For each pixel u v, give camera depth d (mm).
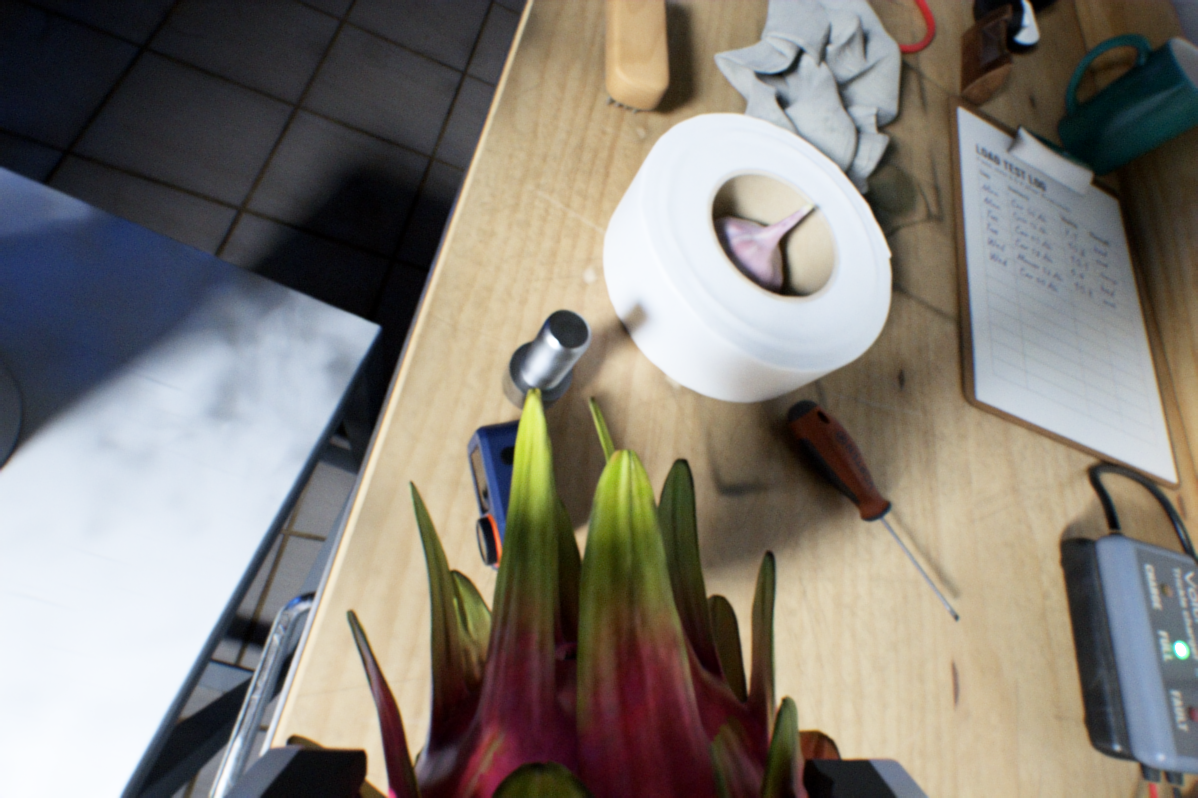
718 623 155
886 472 338
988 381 392
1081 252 495
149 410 380
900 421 356
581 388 283
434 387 256
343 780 83
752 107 373
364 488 233
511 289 286
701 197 281
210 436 387
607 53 337
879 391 357
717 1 429
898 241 414
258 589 947
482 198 298
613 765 90
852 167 397
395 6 1443
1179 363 486
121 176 1078
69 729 317
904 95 483
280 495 391
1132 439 432
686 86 385
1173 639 315
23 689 316
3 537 333
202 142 1155
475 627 149
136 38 1175
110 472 361
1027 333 427
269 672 288
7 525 336
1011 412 391
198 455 381
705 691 113
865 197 416
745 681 144
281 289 436
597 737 92
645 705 94
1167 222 526
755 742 110
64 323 378
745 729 111
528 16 352
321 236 1182
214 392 397
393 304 1189
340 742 203
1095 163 543
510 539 115
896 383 365
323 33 1341
